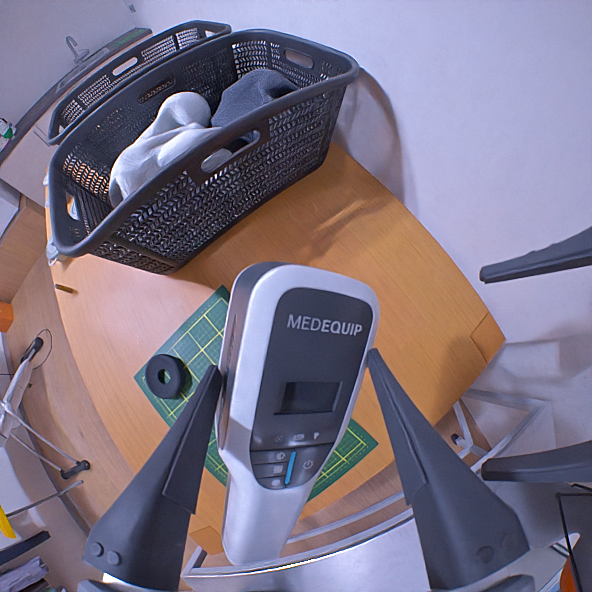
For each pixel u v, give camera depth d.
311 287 0.093
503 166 0.256
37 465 0.925
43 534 0.421
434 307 0.463
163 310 0.487
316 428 0.104
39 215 1.204
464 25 0.126
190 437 0.074
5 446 0.720
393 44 0.238
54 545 0.488
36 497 0.693
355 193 0.525
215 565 0.902
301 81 0.421
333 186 0.531
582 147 0.113
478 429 1.045
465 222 0.412
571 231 0.197
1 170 0.711
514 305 0.398
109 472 1.062
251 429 0.091
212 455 0.416
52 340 1.273
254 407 0.090
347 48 0.309
